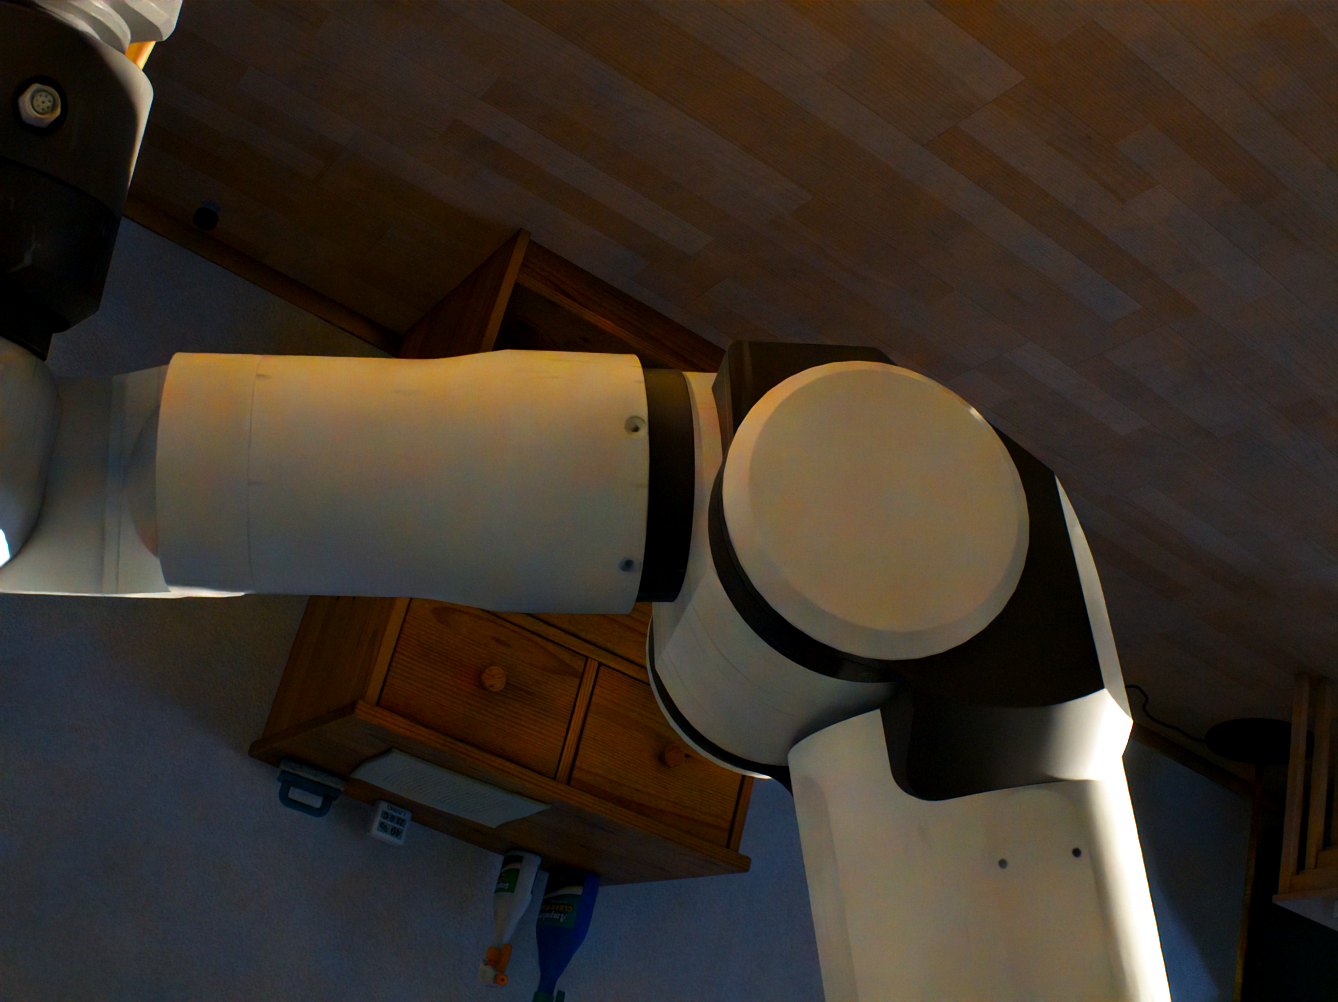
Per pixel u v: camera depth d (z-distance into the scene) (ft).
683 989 8.474
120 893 6.912
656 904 8.535
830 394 1.184
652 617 1.491
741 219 6.898
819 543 1.129
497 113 6.612
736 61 5.963
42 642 7.036
